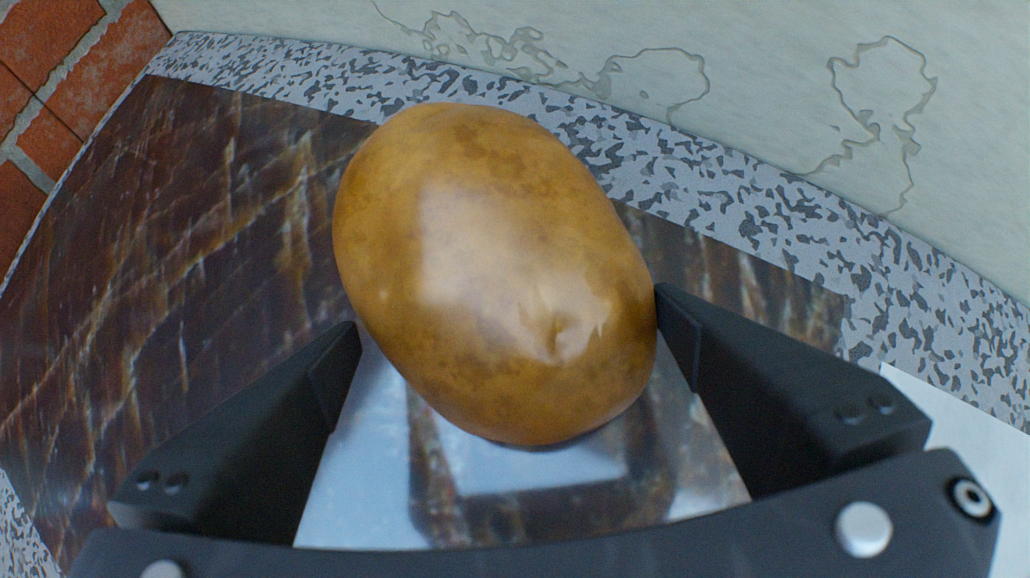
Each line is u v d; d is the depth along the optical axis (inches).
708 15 5.35
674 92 6.94
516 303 3.88
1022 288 5.32
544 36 7.12
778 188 6.76
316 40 9.63
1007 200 4.43
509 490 5.40
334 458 5.71
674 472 5.28
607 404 4.19
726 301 6.06
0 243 8.22
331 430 3.95
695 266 6.30
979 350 5.26
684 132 7.34
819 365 2.57
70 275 7.55
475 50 8.11
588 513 5.20
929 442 4.89
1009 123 3.57
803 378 2.47
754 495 2.73
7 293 7.74
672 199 6.84
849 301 5.92
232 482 2.36
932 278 5.86
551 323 3.93
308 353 4.05
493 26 7.36
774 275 6.13
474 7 7.11
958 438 4.80
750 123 6.66
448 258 3.90
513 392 3.93
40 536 5.24
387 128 4.53
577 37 6.84
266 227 7.27
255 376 6.25
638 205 6.84
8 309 7.52
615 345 4.02
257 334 6.51
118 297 7.12
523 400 3.96
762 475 2.62
